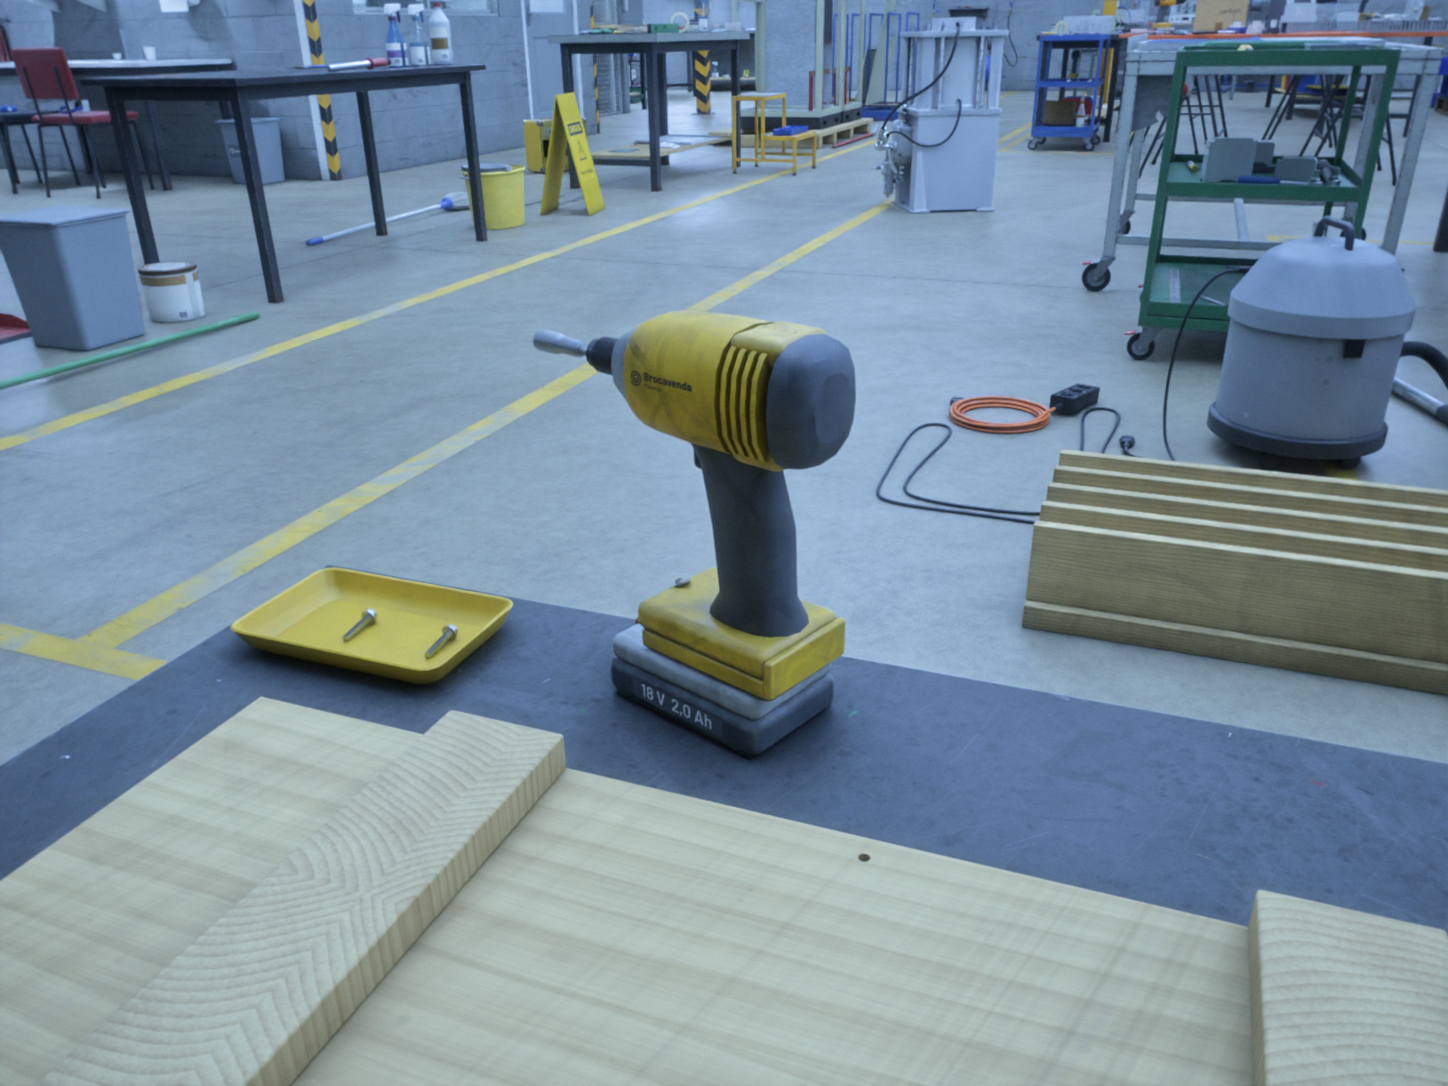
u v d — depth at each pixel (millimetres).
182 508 2281
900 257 4657
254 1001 423
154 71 6928
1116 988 451
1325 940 443
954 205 5771
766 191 6641
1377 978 425
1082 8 15874
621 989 454
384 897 473
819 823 563
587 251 4903
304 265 4707
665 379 566
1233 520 1772
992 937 477
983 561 1994
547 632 747
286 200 6616
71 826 570
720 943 476
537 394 2963
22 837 563
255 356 3365
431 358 3313
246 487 2382
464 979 460
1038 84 8370
